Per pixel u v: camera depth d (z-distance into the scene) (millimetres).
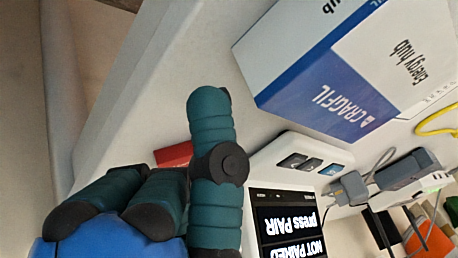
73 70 500
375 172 522
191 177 116
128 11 837
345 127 202
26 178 468
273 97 142
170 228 88
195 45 153
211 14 139
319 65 132
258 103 146
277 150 263
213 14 140
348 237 919
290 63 136
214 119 108
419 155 472
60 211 85
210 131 107
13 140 484
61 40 518
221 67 173
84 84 625
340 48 126
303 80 138
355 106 179
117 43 747
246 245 275
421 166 469
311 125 182
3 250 404
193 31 144
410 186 653
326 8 126
